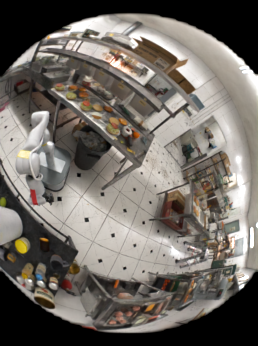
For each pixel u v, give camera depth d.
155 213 1.964
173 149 3.936
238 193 2.938
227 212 5.224
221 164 2.721
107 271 0.972
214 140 3.691
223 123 1.863
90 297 0.291
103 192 1.505
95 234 1.171
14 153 0.771
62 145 1.350
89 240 1.085
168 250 1.761
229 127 1.810
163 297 0.400
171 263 1.643
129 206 1.677
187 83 0.477
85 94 0.776
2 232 0.105
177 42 0.691
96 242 1.124
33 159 0.223
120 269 1.084
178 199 1.759
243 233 2.798
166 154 3.293
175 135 2.919
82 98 0.776
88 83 0.910
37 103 1.164
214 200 3.730
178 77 0.470
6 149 0.661
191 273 1.555
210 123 4.566
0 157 0.563
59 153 1.011
